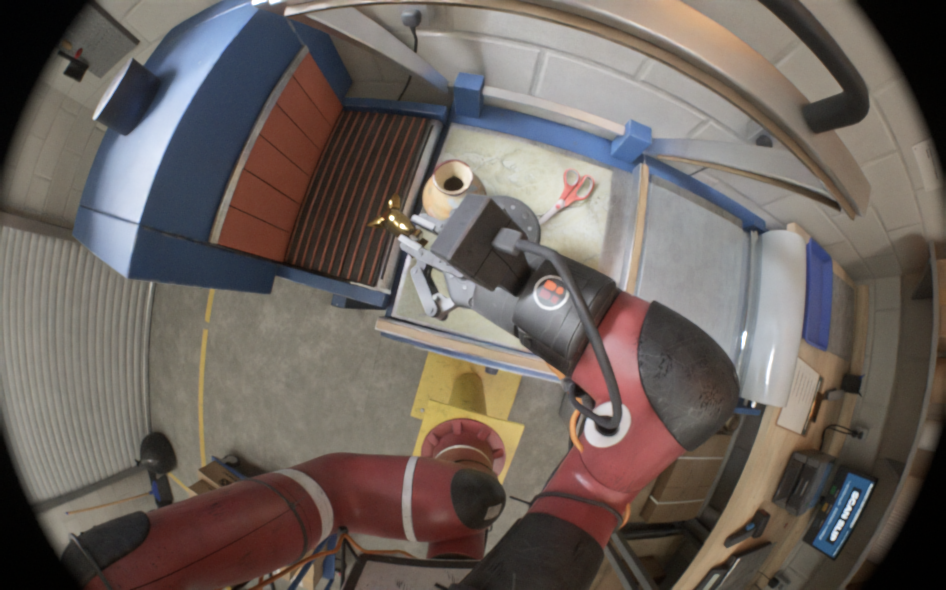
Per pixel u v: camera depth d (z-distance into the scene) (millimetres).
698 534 1117
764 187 563
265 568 147
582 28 114
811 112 78
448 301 291
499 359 596
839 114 53
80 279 729
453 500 336
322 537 249
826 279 541
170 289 1486
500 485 414
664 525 1389
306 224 630
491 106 673
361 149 635
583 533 175
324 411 1446
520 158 649
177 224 300
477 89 557
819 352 550
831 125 66
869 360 430
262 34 287
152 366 1461
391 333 606
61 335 556
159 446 1290
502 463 685
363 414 1444
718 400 146
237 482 209
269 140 436
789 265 456
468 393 1057
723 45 87
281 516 197
